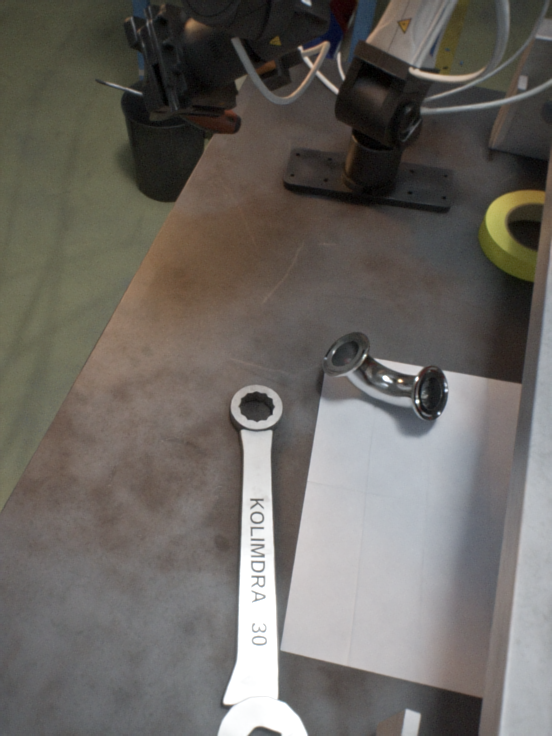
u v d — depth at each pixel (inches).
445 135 33.37
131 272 70.94
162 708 19.13
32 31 97.25
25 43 95.51
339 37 74.62
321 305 27.35
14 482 57.57
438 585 20.99
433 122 33.95
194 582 21.12
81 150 82.20
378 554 21.55
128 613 20.61
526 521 14.91
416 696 19.25
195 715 19.03
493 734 12.79
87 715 19.05
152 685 19.47
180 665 19.77
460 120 34.02
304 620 20.43
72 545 21.82
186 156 71.67
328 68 36.67
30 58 93.40
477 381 25.21
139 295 27.73
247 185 31.44
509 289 27.74
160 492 22.83
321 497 22.66
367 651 19.92
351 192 30.49
